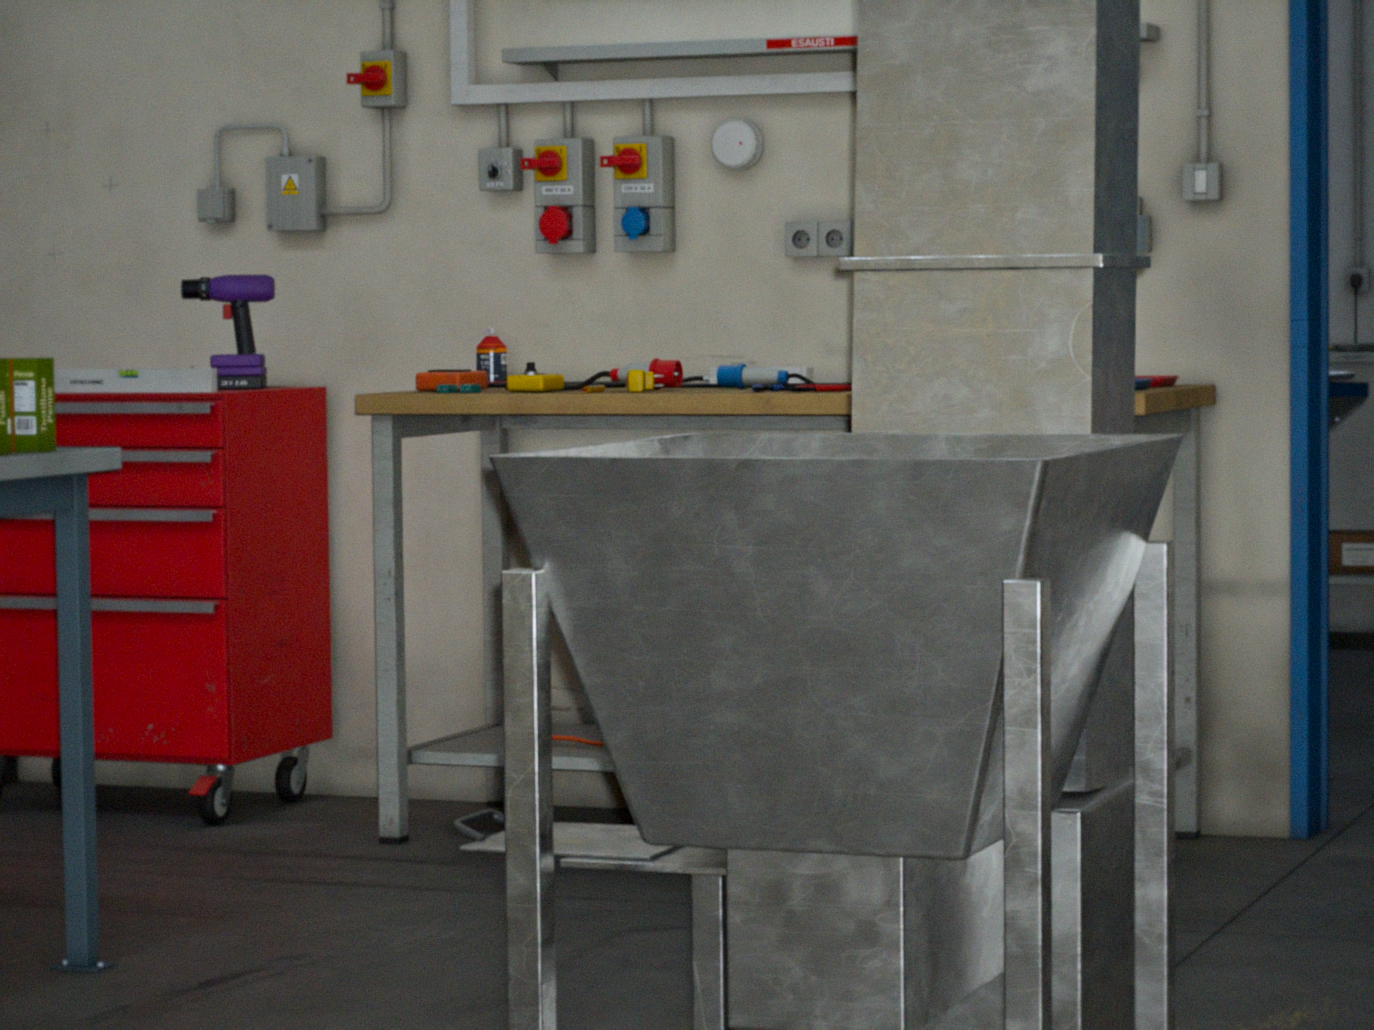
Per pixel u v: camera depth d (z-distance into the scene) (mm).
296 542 7387
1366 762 7928
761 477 3479
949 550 3435
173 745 7162
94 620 7211
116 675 7200
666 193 7181
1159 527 6900
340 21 7481
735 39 7041
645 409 6636
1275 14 6751
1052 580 3534
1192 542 6815
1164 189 6853
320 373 7553
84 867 5610
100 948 5813
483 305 7402
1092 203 4124
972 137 4179
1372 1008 5200
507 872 3614
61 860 6745
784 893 3664
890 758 3537
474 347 7416
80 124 7730
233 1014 5261
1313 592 6845
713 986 4122
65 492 5550
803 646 3528
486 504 7360
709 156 7195
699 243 7215
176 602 7108
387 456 6860
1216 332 6834
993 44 4171
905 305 4206
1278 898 6160
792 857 3658
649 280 7261
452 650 7480
